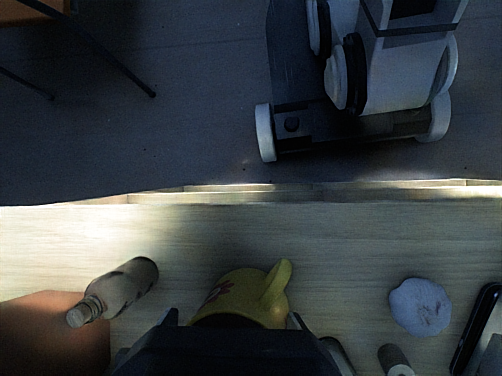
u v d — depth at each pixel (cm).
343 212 28.9
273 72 93.0
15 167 126.3
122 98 118.2
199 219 30.9
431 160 104.0
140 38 115.9
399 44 40.8
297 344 15.4
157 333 15.5
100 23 117.8
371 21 40.4
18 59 123.5
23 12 72.8
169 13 113.8
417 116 84.1
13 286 34.3
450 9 37.7
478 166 102.0
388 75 44.9
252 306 21.9
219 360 14.0
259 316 20.9
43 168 124.5
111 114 119.2
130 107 117.9
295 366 14.0
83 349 27.5
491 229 27.2
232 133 113.0
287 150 92.9
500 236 27.1
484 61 100.1
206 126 114.2
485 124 101.1
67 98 121.4
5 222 34.0
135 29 116.0
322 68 91.0
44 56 121.8
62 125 122.3
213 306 21.6
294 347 15.1
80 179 122.5
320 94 91.5
